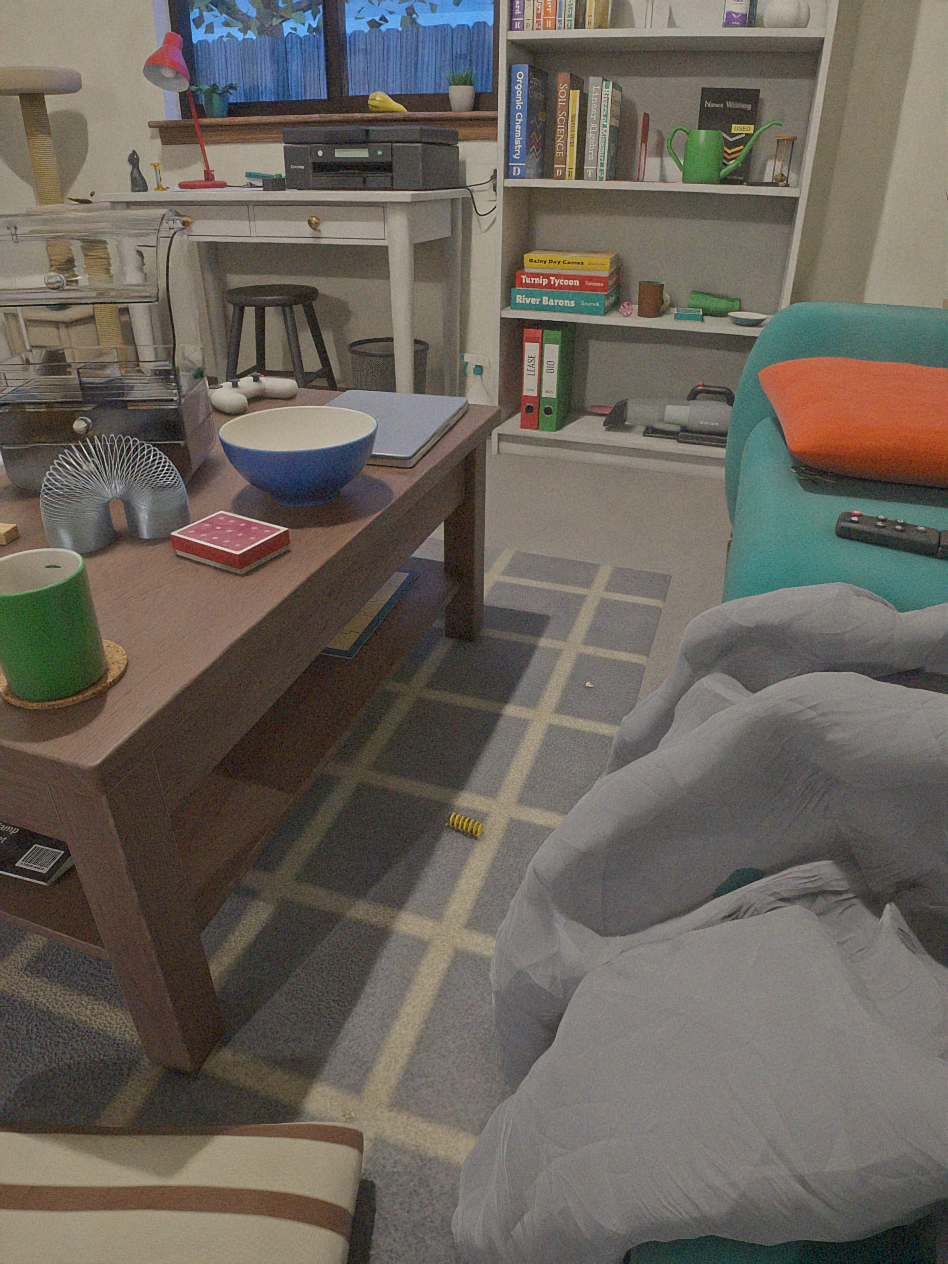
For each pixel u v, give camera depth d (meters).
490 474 2.352
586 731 1.295
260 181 2.528
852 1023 0.316
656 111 2.160
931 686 0.576
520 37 1.943
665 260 2.339
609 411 2.543
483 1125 0.756
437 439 1.192
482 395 2.577
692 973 0.406
